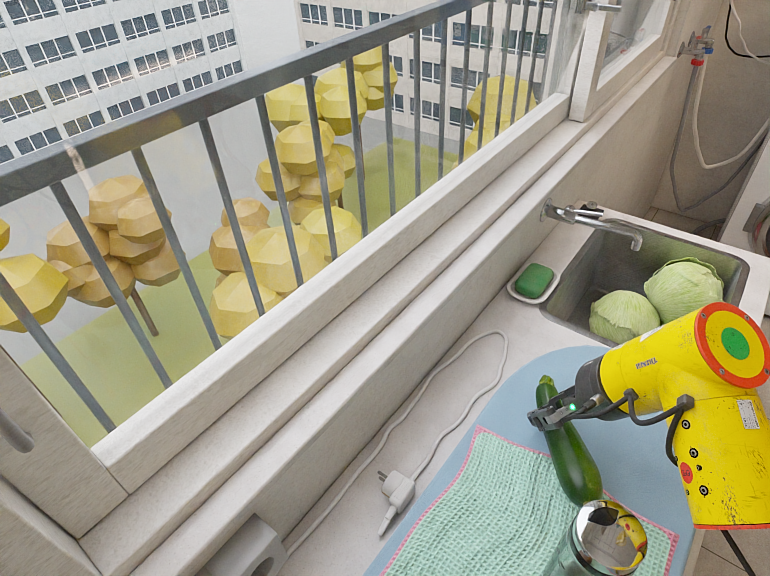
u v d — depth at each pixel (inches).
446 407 31.88
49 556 15.63
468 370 34.09
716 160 94.55
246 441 22.31
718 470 15.31
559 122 46.39
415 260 31.80
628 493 24.08
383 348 27.33
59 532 17.53
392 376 29.38
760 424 15.53
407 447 29.84
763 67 82.00
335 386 25.50
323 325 27.30
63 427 16.70
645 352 18.47
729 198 96.82
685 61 72.30
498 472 25.22
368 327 27.43
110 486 19.37
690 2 59.10
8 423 13.64
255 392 24.39
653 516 23.16
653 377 18.08
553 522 23.19
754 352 16.47
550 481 24.72
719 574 52.44
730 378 15.74
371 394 27.97
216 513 20.69
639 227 45.76
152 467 20.86
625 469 25.03
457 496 24.32
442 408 31.84
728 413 15.67
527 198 38.45
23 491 16.37
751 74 83.59
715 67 86.33
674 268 41.77
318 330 27.09
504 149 38.24
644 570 21.37
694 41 63.20
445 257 31.92
